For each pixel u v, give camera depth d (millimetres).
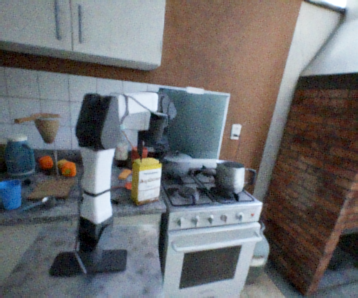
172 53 1217
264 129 1597
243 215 978
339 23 1468
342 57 1292
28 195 835
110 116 428
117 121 451
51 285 477
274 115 1581
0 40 746
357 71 1156
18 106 1075
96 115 468
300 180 1501
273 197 1755
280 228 1676
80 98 1147
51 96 1104
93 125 437
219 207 956
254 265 1408
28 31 759
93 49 837
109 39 842
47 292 460
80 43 818
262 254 1402
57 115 829
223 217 966
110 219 530
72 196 863
